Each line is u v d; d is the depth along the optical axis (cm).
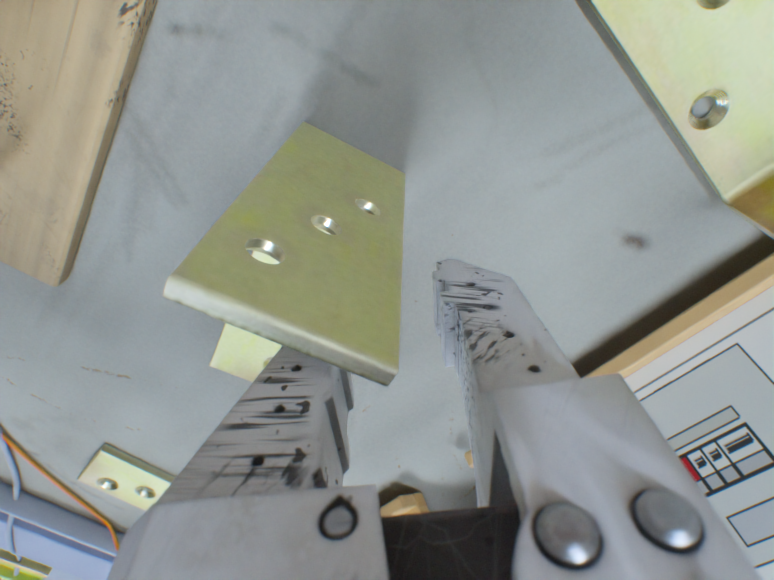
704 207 17.4
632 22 13.8
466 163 16.9
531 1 14.0
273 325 7.4
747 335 17.9
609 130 16.0
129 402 24.7
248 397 7.7
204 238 8.1
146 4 13.8
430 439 25.4
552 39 14.5
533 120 15.9
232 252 8.2
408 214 18.1
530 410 5.6
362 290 9.2
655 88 14.7
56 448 27.2
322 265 9.2
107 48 14.2
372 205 13.0
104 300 20.9
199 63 15.3
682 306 19.9
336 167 13.7
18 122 15.6
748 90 14.7
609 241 18.4
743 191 16.3
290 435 6.9
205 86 15.7
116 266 19.9
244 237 8.7
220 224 8.7
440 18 14.3
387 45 14.8
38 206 17.3
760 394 17.2
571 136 16.2
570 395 5.7
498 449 6.1
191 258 7.5
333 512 5.1
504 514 5.3
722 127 15.3
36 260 18.6
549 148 16.4
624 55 14.5
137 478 27.7
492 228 18.2
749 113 15.0
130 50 14.4
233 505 5.3
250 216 9.4
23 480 29.2
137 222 18.7
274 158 12.1
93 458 26.9
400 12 14.3
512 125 16.0
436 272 10.7
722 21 13.6
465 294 9.7
